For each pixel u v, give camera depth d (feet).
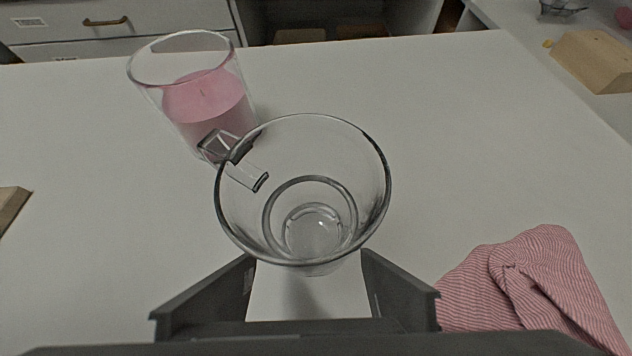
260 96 0.931
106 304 0.532
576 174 0.677
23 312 0.530
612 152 0.715
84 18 2.152
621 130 1.193
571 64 1.457
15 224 0.654
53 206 0.682
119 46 2.380
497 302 0.490
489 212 0.622
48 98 0.975
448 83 0.932
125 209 0.668
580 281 0.472
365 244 0.587
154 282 0.555
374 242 0.589
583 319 0.423
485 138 0.765
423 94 0.900
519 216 0.612
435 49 1.074
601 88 1.315
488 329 0.453
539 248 0.488
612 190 0.644
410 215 0.625
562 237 0.512
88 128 0.864
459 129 0.792
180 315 0.168
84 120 0.889
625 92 1.343
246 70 1.036
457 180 0.680
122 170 0.747
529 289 0.464
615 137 0.748
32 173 0.754
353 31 3.685
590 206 0.621
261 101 0.913
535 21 1.853
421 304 0.192
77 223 0.649
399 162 0.724
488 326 0.456
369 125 0.818
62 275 0.572
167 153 0.781
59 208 0.678
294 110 0.877
